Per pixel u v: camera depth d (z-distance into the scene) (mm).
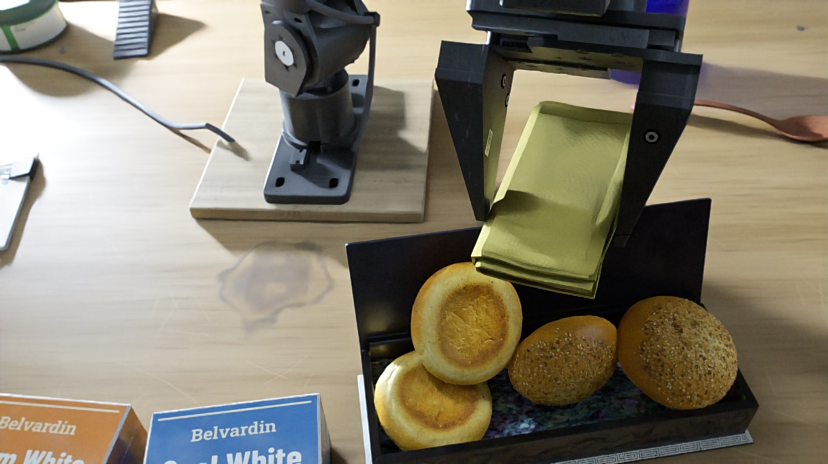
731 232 600
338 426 485
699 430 452
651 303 461
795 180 643
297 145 658
